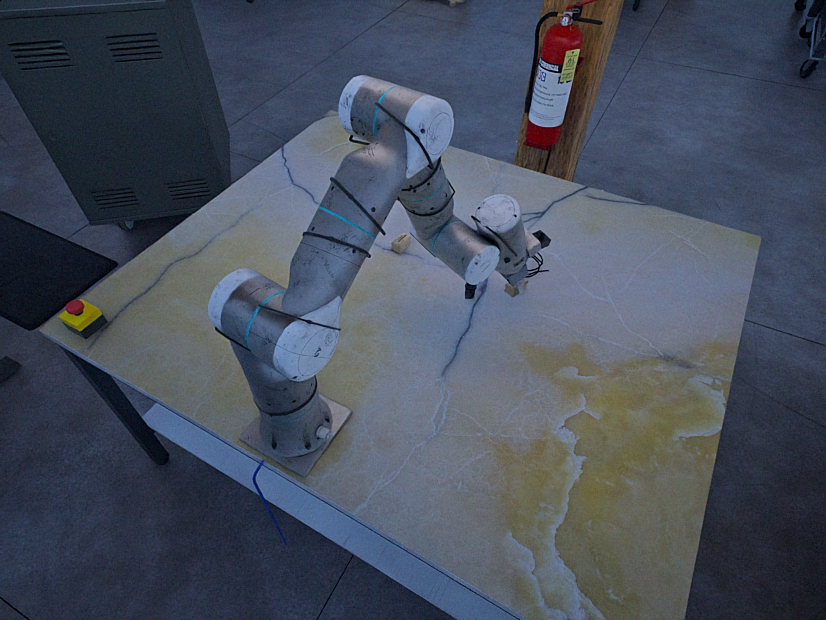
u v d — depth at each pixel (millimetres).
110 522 1809
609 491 1079
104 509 1838
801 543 1756
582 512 1051
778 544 1754
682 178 3093
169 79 2160
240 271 886
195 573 1700
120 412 1651
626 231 1610
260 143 3368
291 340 796
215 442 1742
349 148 1921
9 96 3762
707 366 1281
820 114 3543
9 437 2022
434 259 1534
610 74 3959
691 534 1024
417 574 1475
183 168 2455
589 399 1221
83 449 1986
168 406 1227
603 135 3407
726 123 3486
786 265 2611
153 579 1691
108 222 2579
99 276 2578
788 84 3820
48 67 2238
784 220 2836
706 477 1098
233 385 1251
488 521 1040
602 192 1739
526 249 1231
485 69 4032
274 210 1687
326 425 1147
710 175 3109
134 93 2171
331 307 829
